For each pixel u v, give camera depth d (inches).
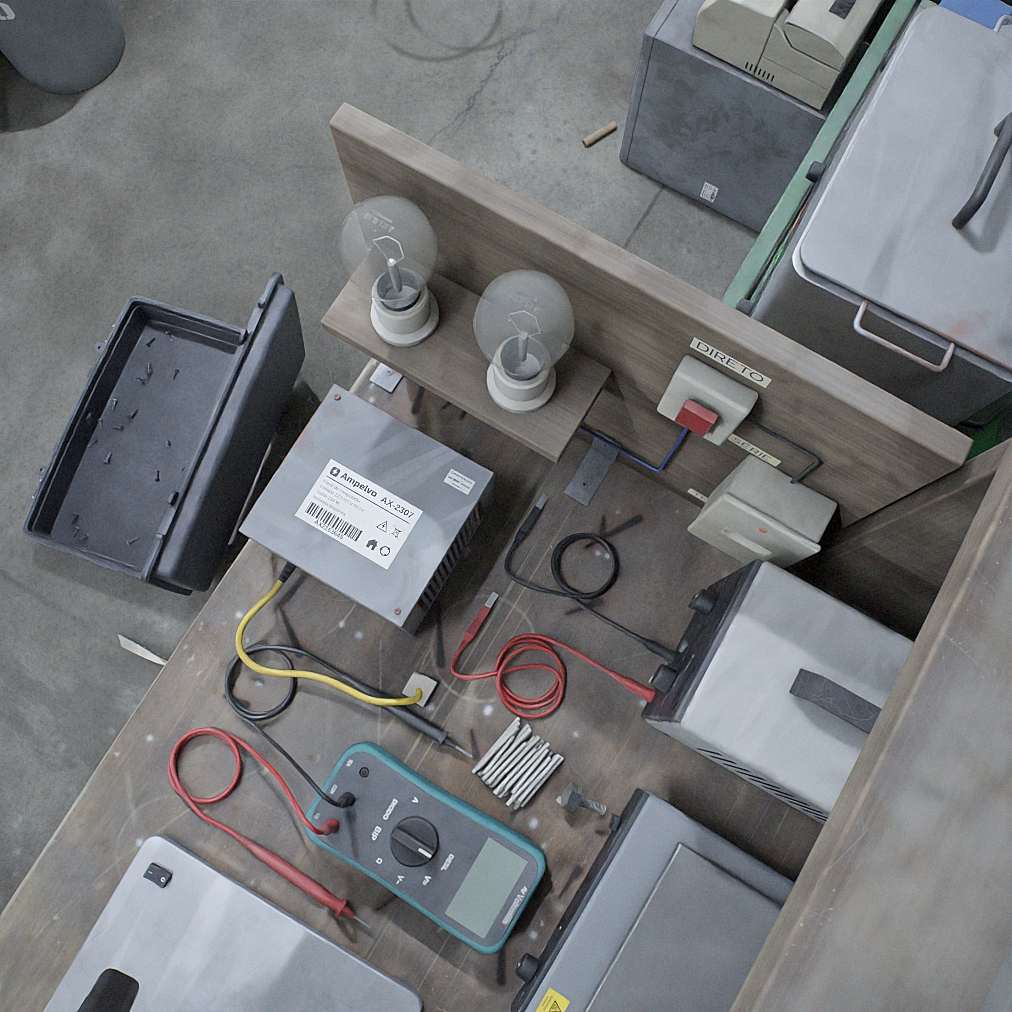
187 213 69.67
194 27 73.74
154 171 70.56
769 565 23.14
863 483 21.18
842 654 22.59
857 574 26.34
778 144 59.04
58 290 68.20
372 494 26.49
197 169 70.58
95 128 71.53
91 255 68.87
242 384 49.67
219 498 51.94
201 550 52.25
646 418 25.24
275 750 28.08
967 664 13.16
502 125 71.39
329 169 70.52
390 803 26.34
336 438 26.90
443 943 26.77
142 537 63.38
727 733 22.16
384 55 72.98
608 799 27.72
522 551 29.53
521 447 30.35
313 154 70.84
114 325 64.13
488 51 73.04
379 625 28.98
